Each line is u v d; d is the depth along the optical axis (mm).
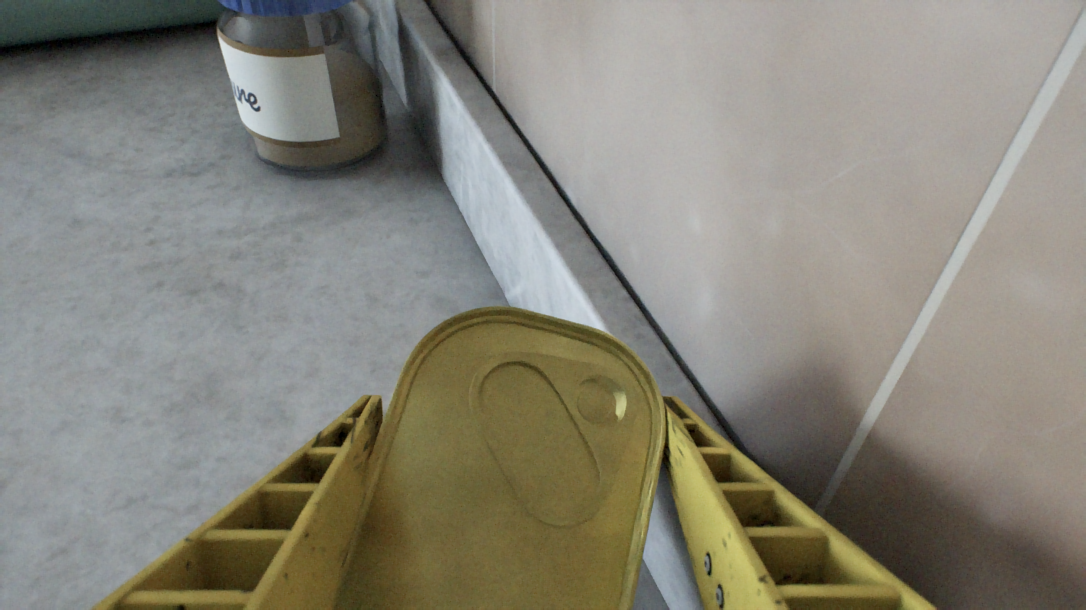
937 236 131
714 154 191
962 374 133
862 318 154
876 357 153
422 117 432
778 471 199
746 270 190
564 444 155
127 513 263
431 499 149
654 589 252
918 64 126
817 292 166
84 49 516
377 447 149
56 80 483
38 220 379
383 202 404
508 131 329
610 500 151
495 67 346
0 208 384
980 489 136
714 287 207
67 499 266
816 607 94
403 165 431
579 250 271
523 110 323
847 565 104
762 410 199
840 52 142
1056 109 106
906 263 140
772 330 186
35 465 275
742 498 122
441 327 160
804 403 181
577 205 290
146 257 362
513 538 147
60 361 312
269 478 122
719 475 138
